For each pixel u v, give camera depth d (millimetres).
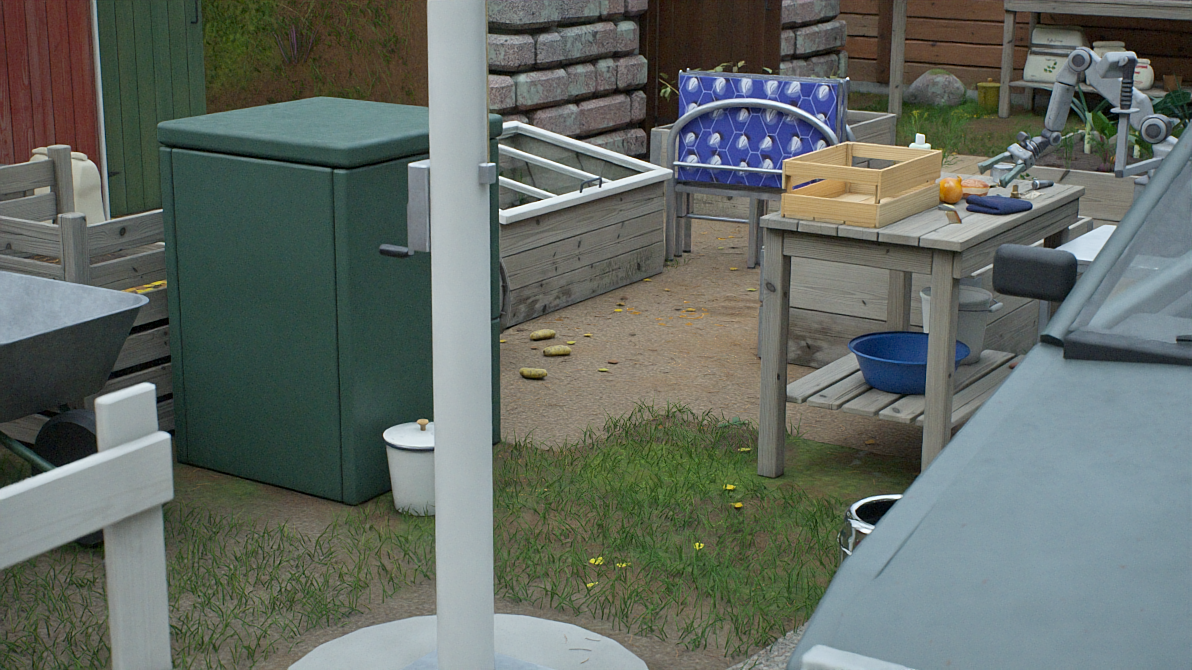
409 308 5193
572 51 10055
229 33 10245
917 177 5190
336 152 4876
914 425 5871
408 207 3800
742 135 7927
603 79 10349
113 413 2409
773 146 7878
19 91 8214
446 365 3765
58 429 4753
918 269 4976
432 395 5345
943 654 2511
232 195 5120
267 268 5106
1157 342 3195
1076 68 5377
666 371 6460
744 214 9064
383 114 5399
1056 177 8154
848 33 13909
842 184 5464
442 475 3837
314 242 4989
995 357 5771
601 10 10299
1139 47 12739
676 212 8213
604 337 6904
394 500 5096
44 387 4723
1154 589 2539
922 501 2855
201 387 5355
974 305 5620
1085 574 2598
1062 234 5651
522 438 5718
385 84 9671
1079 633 2477
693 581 4605
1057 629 2493
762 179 7936
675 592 4485
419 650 4202
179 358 5381
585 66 10215
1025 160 5429
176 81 9225
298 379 5133
